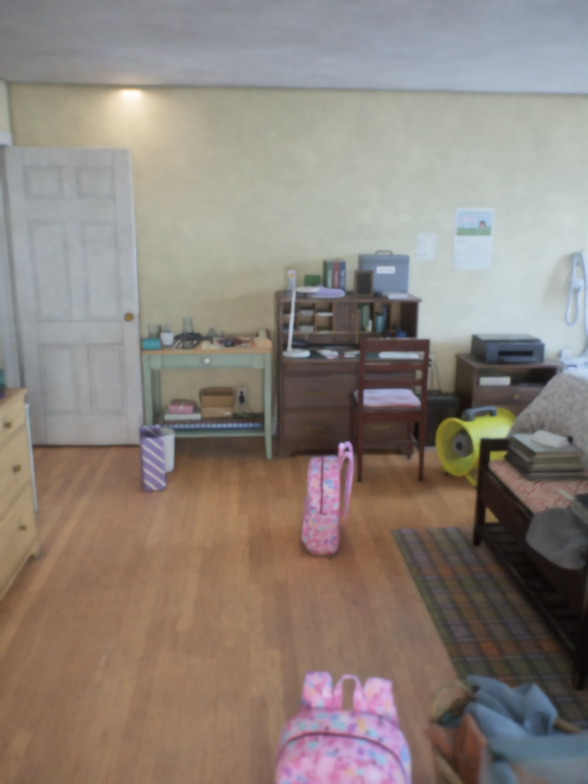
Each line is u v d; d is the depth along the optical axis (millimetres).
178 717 2243
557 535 2494
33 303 4653
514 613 2834
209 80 4397
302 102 4653
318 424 4676
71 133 4593
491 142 4806
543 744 1162
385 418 4201
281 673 2464
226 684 2404
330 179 4787
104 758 2071
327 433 4696
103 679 2427
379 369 4093
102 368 4782
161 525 3651
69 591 2999
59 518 3730
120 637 2671
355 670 2482
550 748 1159
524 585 2813
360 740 1574
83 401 4830
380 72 4134
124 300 4672
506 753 1151
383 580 3105
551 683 2406
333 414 4667
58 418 4852
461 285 5035
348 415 4676
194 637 2673
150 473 4087
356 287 4563
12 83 4495
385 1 2796
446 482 4273
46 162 4440
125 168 4467
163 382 5046
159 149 4658
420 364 4095
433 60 3818
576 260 5049
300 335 4756
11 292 4657
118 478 4311
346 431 4703
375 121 4717
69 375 4784
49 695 2344
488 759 1159
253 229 4830
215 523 3679
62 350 4741
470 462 4367
